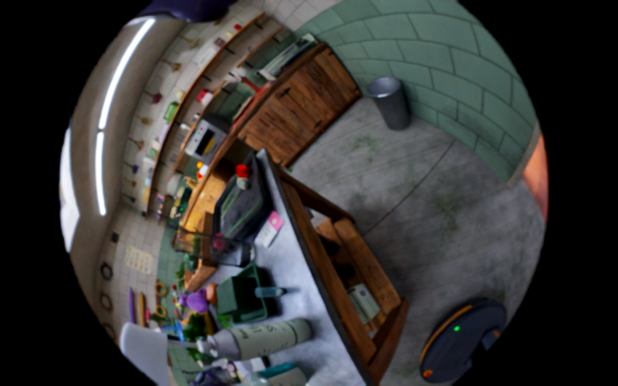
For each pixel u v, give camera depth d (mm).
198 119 1477
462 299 383
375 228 1036
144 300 965
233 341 105
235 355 90
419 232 806
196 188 1771
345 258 878
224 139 1537
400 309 479
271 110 1448
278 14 889
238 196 579
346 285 791
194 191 1880
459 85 393
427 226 781
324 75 1348
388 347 219
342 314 268
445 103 629
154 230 2039
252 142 1608
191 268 609
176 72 1047
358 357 133
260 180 460
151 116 1218
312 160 1813
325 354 152
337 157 1569
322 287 243
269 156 585
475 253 457
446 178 777
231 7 690
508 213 306
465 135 634
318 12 647
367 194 1189
